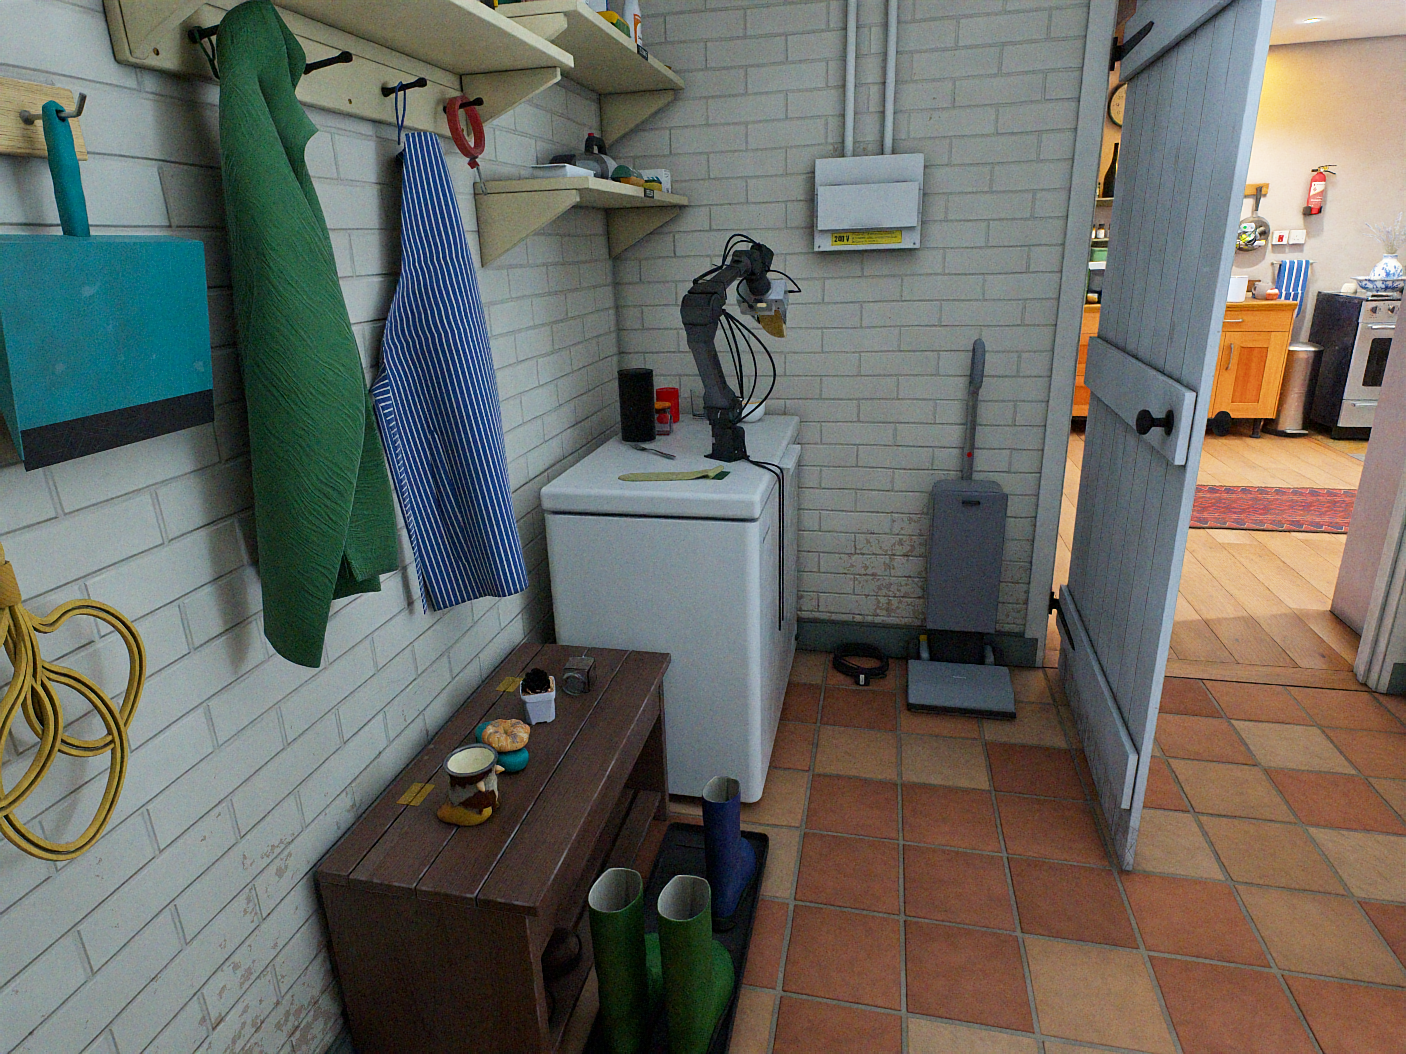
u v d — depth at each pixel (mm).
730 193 2487
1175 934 1678
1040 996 1552
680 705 2004
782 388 2638
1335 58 5284
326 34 1241
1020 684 2632
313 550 1055
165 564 1018
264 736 1196
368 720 1442
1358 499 2906
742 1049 1469
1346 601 2955
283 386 1006
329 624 1329
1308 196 5501
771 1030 1506
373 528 1199
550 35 1601
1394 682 2487
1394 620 2444
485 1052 1335
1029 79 2224
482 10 1236
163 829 1030
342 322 1055
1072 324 2377
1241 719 2405
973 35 2221
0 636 774
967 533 2451
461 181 1682
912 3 2229
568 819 1383
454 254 1456
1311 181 5470
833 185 2326
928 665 2604
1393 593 2443
